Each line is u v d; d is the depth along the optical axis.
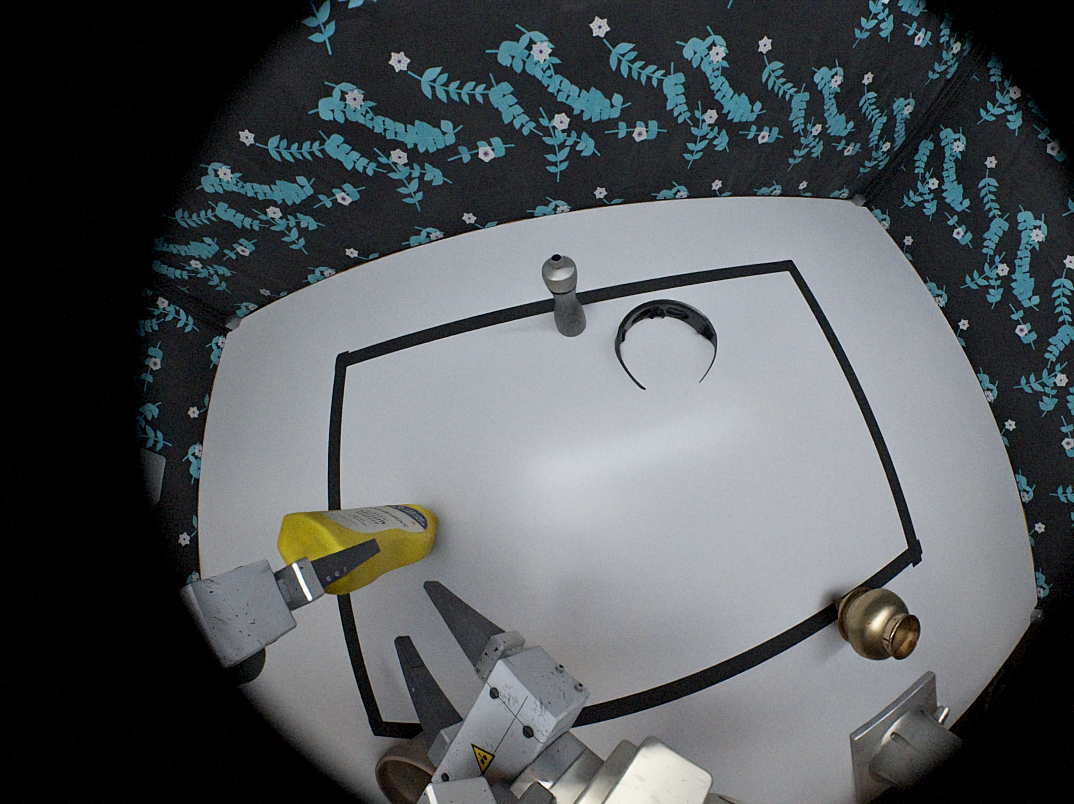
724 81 0.345
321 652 0.228
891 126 0.429
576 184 0.481
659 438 0.382
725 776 0.213
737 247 0.526
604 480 0.358
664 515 0.346
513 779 0.074
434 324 0.424
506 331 0.426
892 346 0.471
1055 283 0.258
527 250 0.489
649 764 0.070
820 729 0.236
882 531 0.345
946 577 0.314
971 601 0.293
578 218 0.527
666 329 0.445
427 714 0.109
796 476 0.372
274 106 0.167
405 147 0.317
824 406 0.414
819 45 0.282
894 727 0.207
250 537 0.265
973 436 0.413
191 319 0.290
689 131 0.427
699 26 0.262
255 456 0.314
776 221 0.571
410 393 0.380
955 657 0.256
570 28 0.244
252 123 0.163
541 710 0.094
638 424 0.387
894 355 0.464
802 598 0.311
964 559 0.323
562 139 0.392
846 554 0.333
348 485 0.323
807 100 0.380
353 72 0.194
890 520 0.351
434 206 0.429
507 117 0.335
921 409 0.426
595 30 0.253
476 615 0.153
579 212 0.534
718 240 0.529
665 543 0.334
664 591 0.312
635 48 0.284
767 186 0.581
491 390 0.391
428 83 0.251
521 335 0.425
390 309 0.430
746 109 0.397
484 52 0.243
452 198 0.426
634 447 0.375
